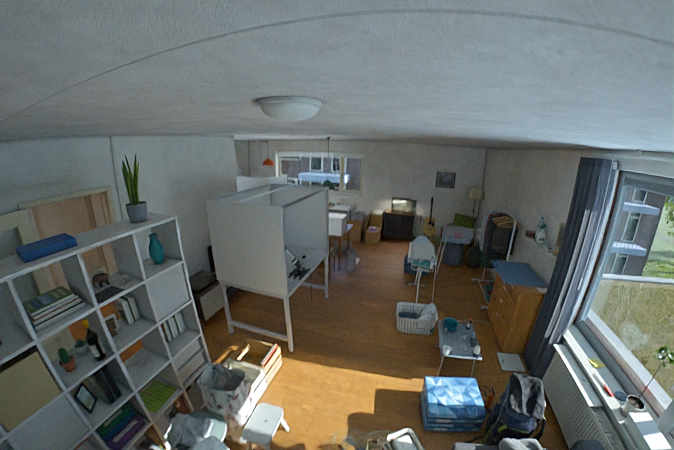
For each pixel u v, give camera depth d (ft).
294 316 12.120
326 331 11.199
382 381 8.605
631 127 2.611
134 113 3.526
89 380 4.085
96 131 5.492
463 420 6.404
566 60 1.228
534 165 11.441
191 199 11.293
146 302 5.235
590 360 6.170
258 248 8.635
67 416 3.118
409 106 3.653
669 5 0.505
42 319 3.075
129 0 0.735
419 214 23.507
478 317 12.231
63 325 3.265
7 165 4.236
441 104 3.276
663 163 4.165
